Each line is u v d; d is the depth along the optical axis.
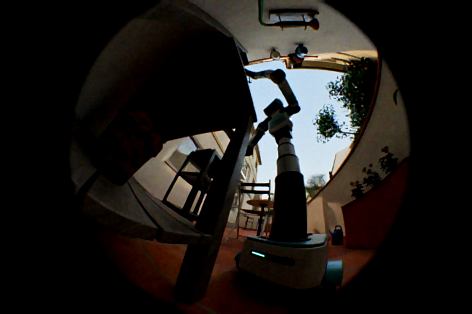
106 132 0.066
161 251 0.178
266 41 0.497
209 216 0.193
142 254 0.095
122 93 0.267
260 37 0.408
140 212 0.071
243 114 0.566
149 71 0.312
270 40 0.474
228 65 0.379
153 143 0.150
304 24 0.131
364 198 0.278
